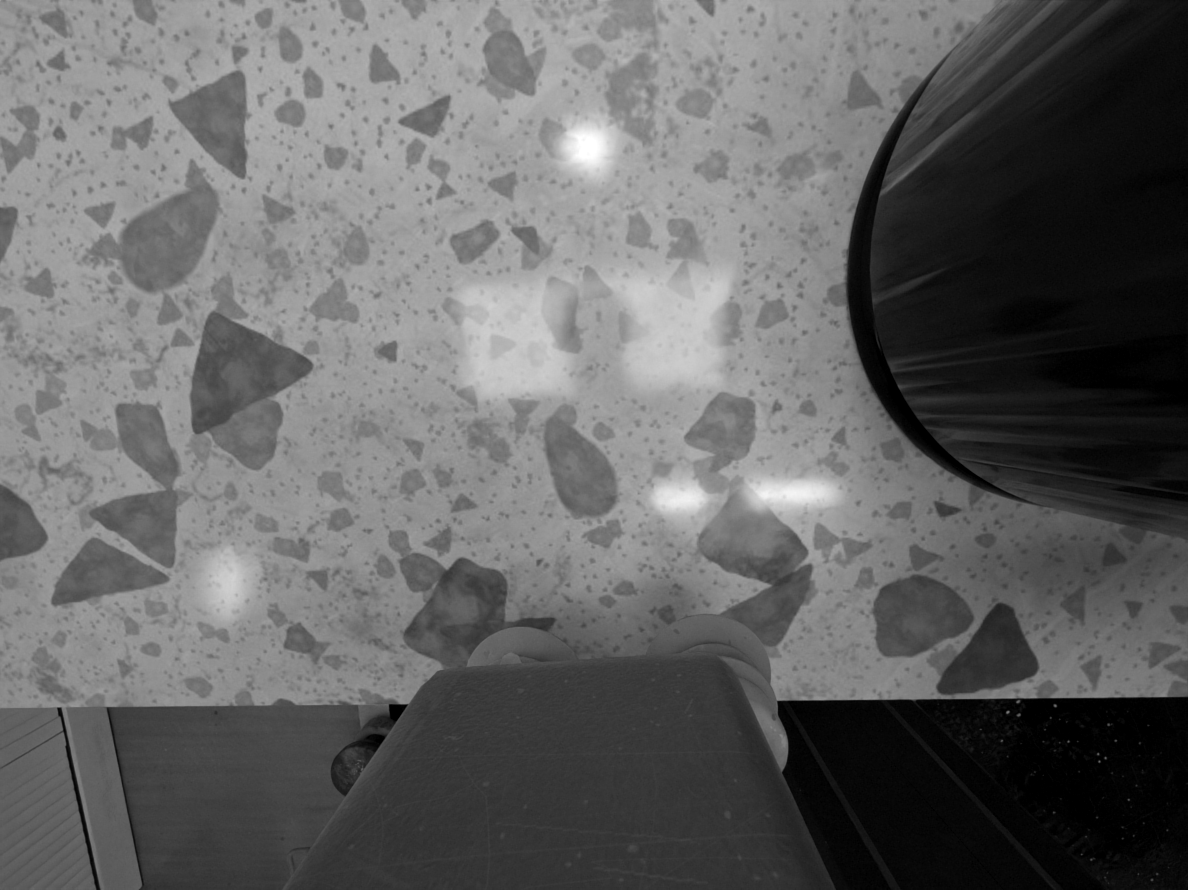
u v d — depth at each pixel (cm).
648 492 14.5
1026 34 8.0
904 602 14.5
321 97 13.4
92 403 15.0
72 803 94.8
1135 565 14.0
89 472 15.3
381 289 14.1
